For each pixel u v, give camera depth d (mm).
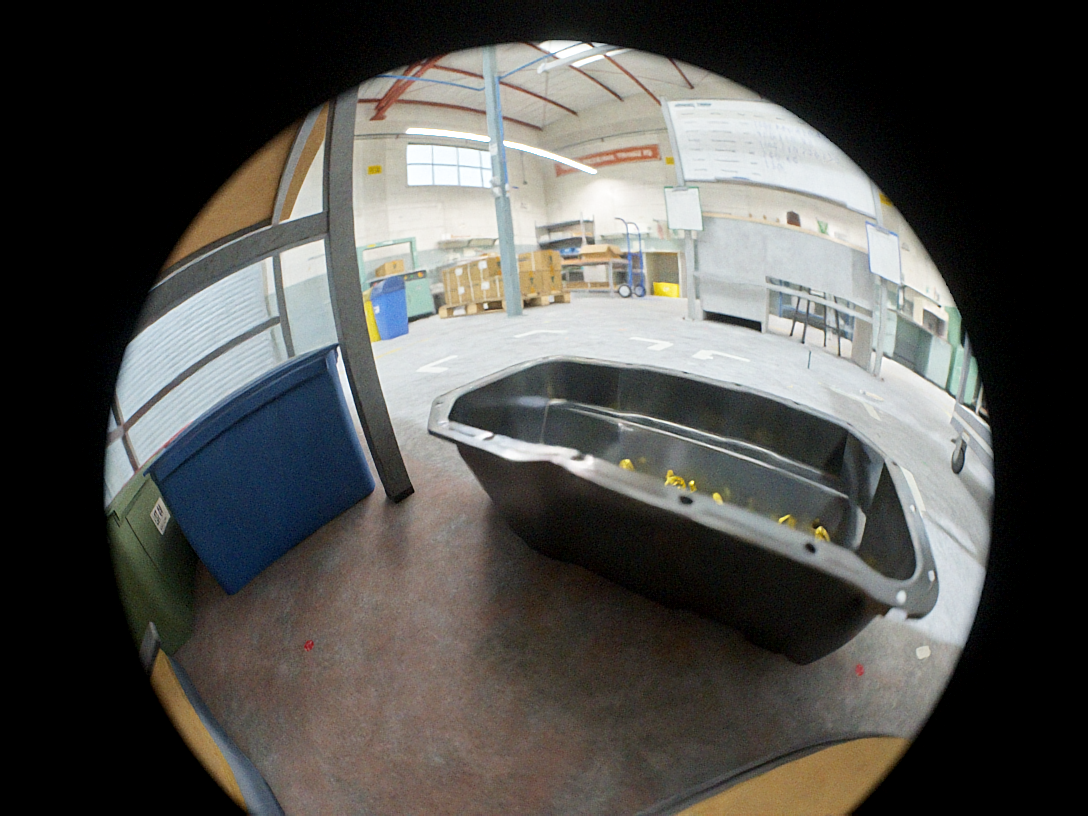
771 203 2470
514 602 250
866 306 822
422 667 201
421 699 178
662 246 4302
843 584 92
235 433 213
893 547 115
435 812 105
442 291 3901
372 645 214
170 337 1171
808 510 241
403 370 1017
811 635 132
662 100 644
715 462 299
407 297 3442
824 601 121
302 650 199
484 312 2672
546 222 5275
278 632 209
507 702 179
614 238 4736
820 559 103
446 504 362
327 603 246
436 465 437
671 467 329
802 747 79
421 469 432
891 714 74
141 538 119
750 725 134
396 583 270
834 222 1871
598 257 3368
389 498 382
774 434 271
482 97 2028
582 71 1399
